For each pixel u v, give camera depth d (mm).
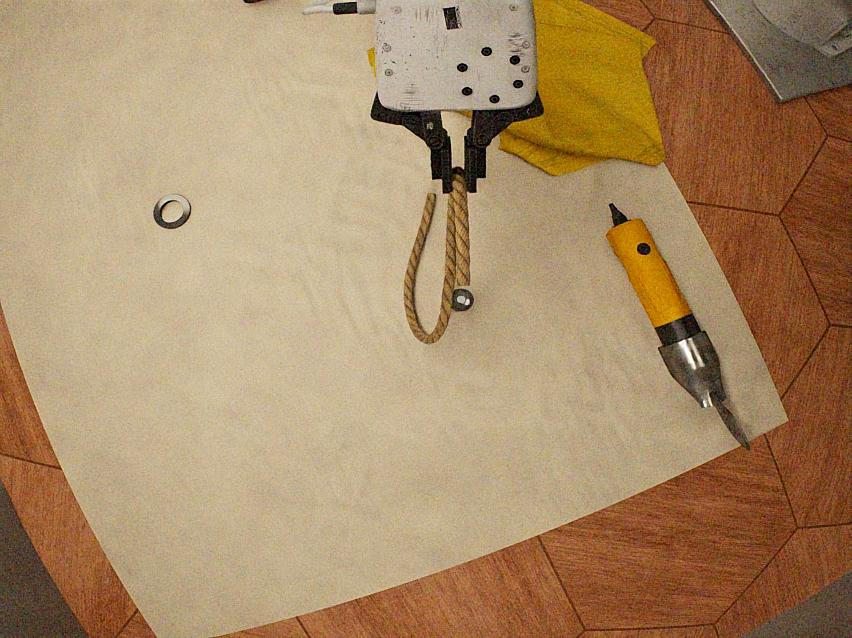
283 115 624
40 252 613
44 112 627
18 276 611
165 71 629
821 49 614
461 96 374
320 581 586
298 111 624
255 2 627
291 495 593
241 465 595
